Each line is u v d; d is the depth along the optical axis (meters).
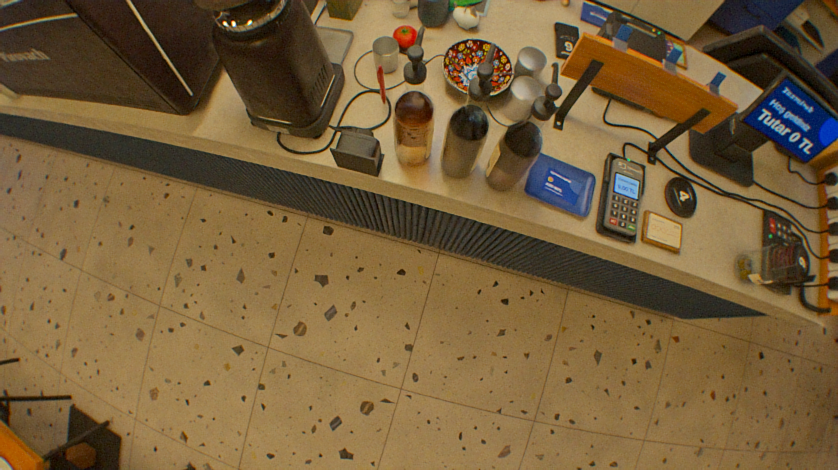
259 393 1.600
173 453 1.545
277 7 0.506
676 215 0.801
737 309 1.093
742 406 1.574
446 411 1.594
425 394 1.605
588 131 0.830
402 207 1.135
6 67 0.581
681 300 1.231
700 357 1.620
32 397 1.313
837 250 0.671
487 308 1.661
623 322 1.650
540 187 0.802
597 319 1.653
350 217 1.469
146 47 0.547
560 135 0.827
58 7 0.362
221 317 1.649
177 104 0.699
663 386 1.602
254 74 0.598
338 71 0.795
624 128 0.833
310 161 0.815
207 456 1.548
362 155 0.720
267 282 1.675
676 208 0.787
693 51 0.880
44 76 0.629
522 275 1.683
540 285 1.677
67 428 1.540
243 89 0.656
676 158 0.823
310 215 1.721
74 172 1.764
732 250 0.789
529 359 1.627
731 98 0.859
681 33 1.762
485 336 1.643
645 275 1.073
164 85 0.636
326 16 0.877
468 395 1.604
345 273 1.682
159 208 1.727
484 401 1.600
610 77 0.646
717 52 0.648
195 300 1.660
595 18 0.867
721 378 1.601
